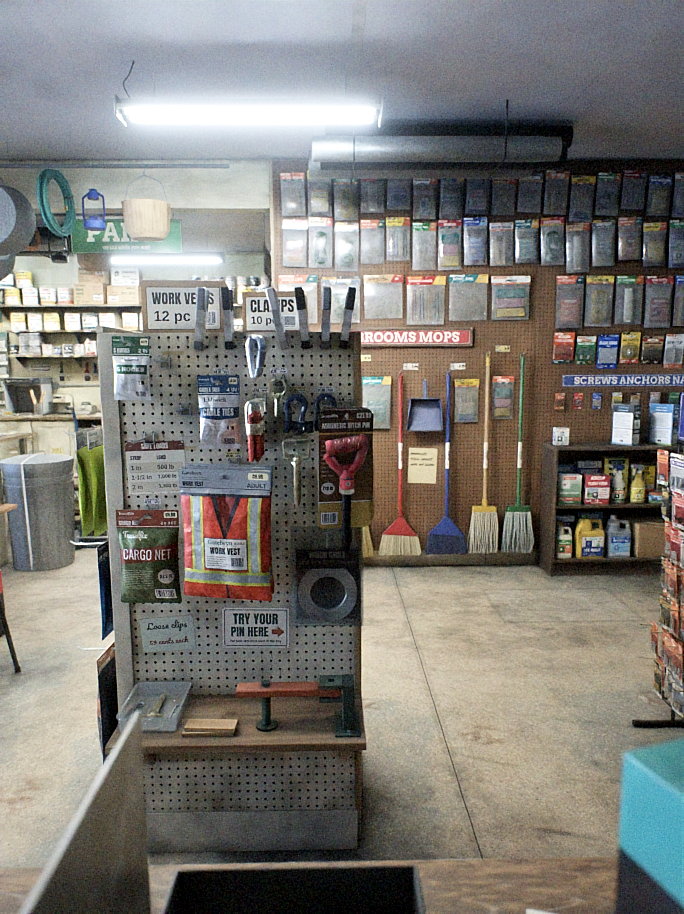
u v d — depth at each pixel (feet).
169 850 6.431
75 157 14.164
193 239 23.224
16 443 24.466
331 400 5.579
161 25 8.737
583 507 14.607
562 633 11.680
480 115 11.921
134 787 1.423
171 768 6.324
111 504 5.937
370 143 11.400
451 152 11.477
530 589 13.998
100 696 6.296
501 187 14.480
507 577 14.804
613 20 8.672
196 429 5.869
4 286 25.013
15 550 15.494
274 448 5.907
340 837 6.448
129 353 5.626
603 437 15.311
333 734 5.532
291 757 6.332
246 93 10.913
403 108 11.580
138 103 9.943
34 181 14.345
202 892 1.772
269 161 14.383
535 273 14.755
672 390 15.188
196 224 20.810
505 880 2.042
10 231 13.004
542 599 13.392
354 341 5.771
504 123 12.319
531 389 15.120
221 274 25.842
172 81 10.442
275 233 14.523
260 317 6.402
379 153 11.465
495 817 6.918
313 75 10.255
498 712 9.020
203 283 6.290
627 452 15.372
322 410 5.479
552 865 2.102
